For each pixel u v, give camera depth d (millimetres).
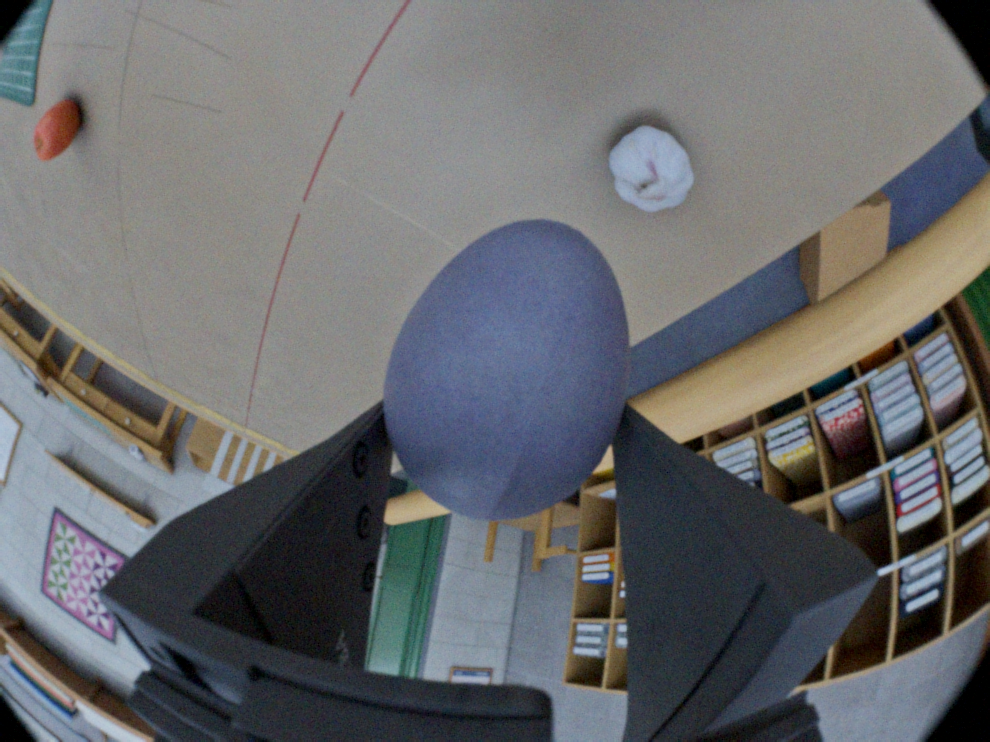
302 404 569
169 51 143
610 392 76
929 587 366
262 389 553
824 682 531
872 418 844
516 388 69
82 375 1581
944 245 112
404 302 354
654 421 347
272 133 219
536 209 257
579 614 1642
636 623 72
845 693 599
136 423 1470
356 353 433
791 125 155
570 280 70
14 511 861
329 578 64
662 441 76
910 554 706
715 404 300
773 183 194
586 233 267
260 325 415
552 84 182
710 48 137
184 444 1940
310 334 415
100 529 1347
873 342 189
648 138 176
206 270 345
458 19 154
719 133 180
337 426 614
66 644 743
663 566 64
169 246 317
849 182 164
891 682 390
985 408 450
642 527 77
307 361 463
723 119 171
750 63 134
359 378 477
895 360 802
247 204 274
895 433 747
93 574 1174
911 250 146
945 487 463
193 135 213
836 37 85
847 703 544
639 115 187
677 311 311
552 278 70
